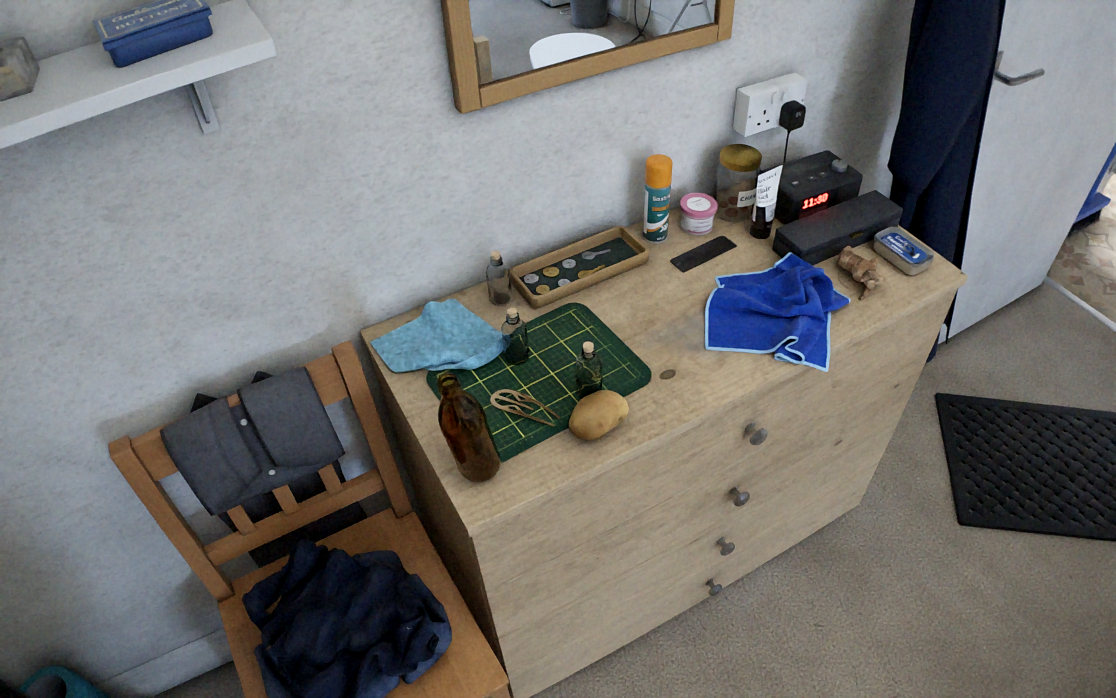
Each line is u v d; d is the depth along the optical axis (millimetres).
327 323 1223
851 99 1496
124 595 1391
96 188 891
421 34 980
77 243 923
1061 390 2099
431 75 1028
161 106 870
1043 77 1563
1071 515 1800
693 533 1394
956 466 1934
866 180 1712
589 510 1130
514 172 1211
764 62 1313
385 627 1131
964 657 1587
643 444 1067
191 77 713
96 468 1167
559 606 1312
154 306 1041
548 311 1265
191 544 1215
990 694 1524
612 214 1381
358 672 1102
